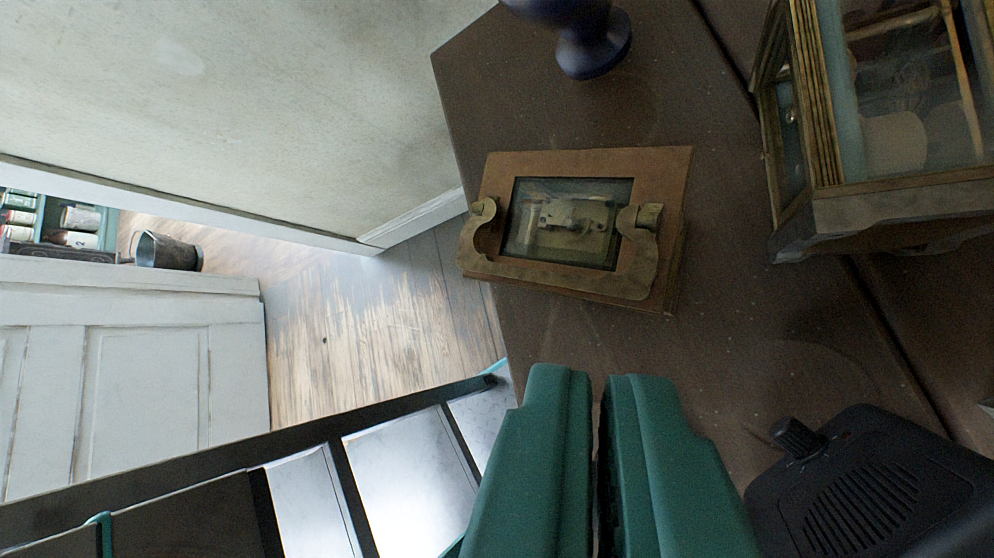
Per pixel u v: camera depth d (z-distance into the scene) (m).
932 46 0.128
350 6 0.518
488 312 1.139
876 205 0.115
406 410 0.638
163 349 1.404
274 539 0.332
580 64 0.249
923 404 0.156
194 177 0.795
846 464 0.132
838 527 0.112
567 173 0.134
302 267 1.689
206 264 2.206
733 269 0.198
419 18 0.558
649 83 0.237
